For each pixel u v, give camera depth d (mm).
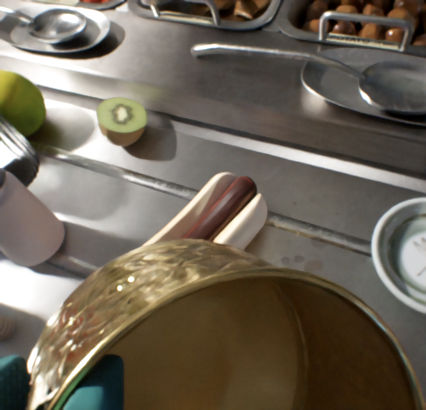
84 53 428
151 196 382
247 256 164
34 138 449
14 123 406
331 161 372
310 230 334
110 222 375
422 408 136
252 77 368
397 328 287
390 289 279
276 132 368
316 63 352
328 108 334
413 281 292
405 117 314
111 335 101
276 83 359
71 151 430
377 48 356
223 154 394
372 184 350
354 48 349
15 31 467
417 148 311
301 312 212
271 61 375
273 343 227
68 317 149
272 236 340
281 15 401
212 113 384
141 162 406
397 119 303
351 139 334
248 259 153
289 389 222
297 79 357
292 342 223
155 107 416
